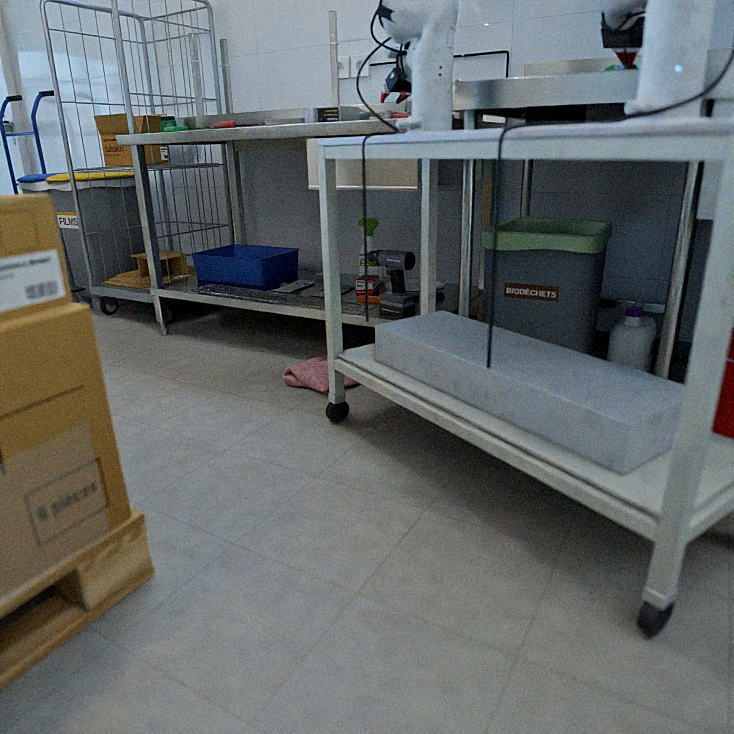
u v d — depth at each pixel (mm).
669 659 895
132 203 3050
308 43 2480
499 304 1755
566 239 1589
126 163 2645
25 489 861
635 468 1023
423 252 1743
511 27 2061
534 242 1632
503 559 1131
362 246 2462
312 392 1941
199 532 1235
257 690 864
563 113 1616
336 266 1555
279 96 2637
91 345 920
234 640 956
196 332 2624
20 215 824
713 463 1031
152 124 2585
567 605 1012
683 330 2096
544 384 1136
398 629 971
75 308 890
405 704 837
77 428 922
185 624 990
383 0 1271
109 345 2475
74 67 3249
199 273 2623
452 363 1314
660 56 861
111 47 3059
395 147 1208
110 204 2937
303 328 2643
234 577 1100
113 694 860
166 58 2895
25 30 3361
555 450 1092
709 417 799
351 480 1418
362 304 2148
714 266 732
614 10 1151
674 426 1065
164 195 3150
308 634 965
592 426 1030
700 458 821
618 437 989
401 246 2569
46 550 907
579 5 1933
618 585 1054
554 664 895
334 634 964
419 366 1421
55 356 870
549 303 1681
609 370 1198
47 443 881
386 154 1238
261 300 2250
